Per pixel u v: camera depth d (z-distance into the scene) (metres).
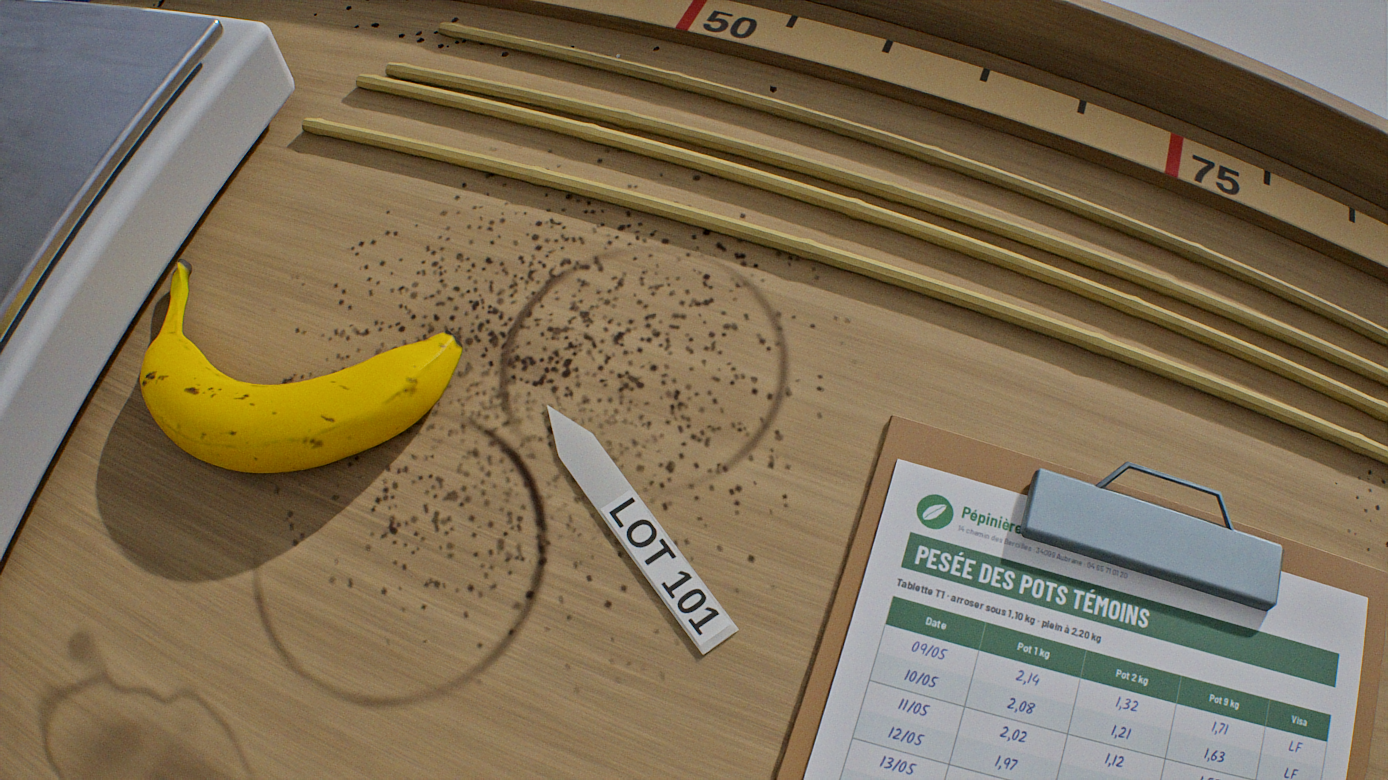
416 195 0.458
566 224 0.450
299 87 0.490
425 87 0.477
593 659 0.375
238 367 0.423
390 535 0.393
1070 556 0.385
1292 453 0.408
